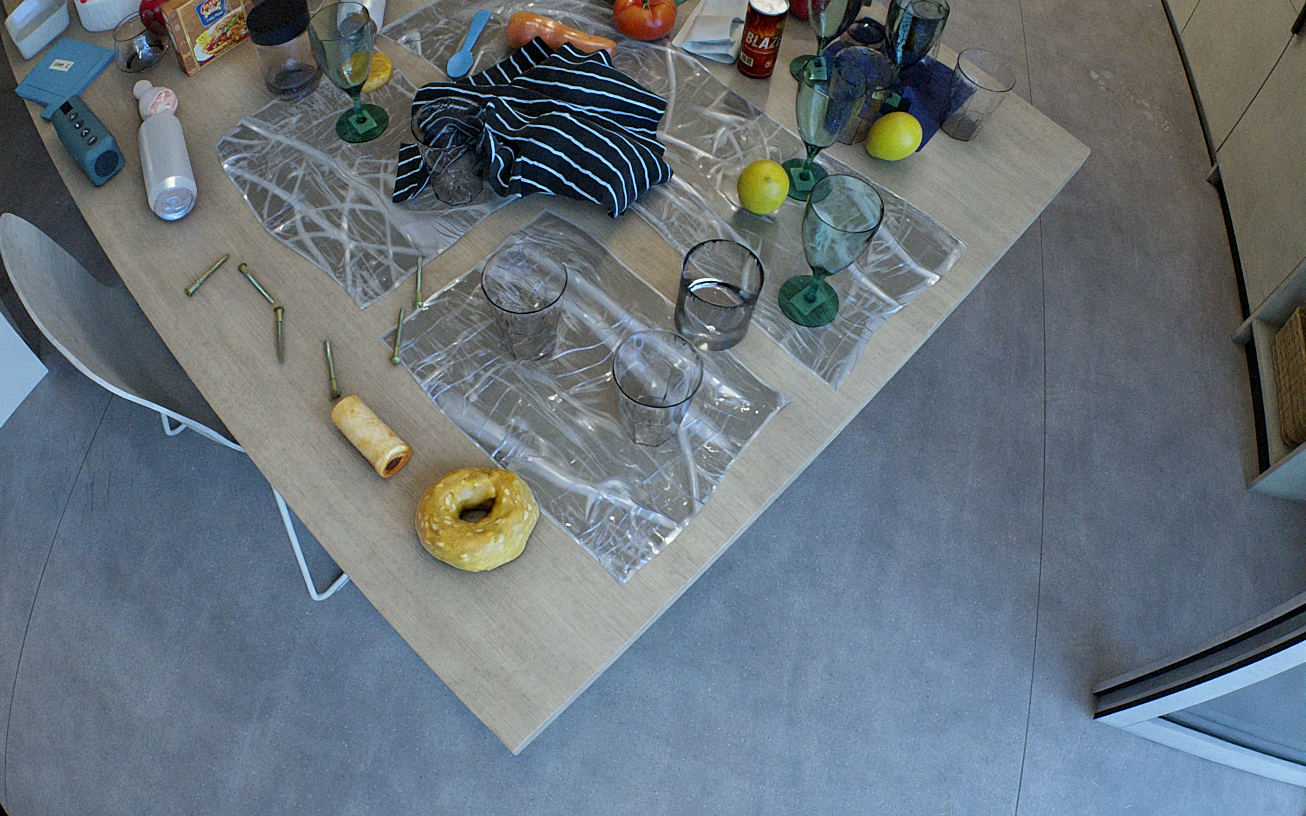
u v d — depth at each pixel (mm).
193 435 1644
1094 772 1490
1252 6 1963
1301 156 1729
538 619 807
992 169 1135
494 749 1437
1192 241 2164
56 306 950
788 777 1460
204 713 1395
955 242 1065
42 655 1380
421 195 1023
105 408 1646
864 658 1572
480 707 763
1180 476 1813
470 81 1112
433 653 781
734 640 1569
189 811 1301
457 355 927
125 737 1343
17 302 1740
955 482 1756
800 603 1612
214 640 1462
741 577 1626
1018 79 2382
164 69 1105
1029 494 1759
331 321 932
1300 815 1424
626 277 992
